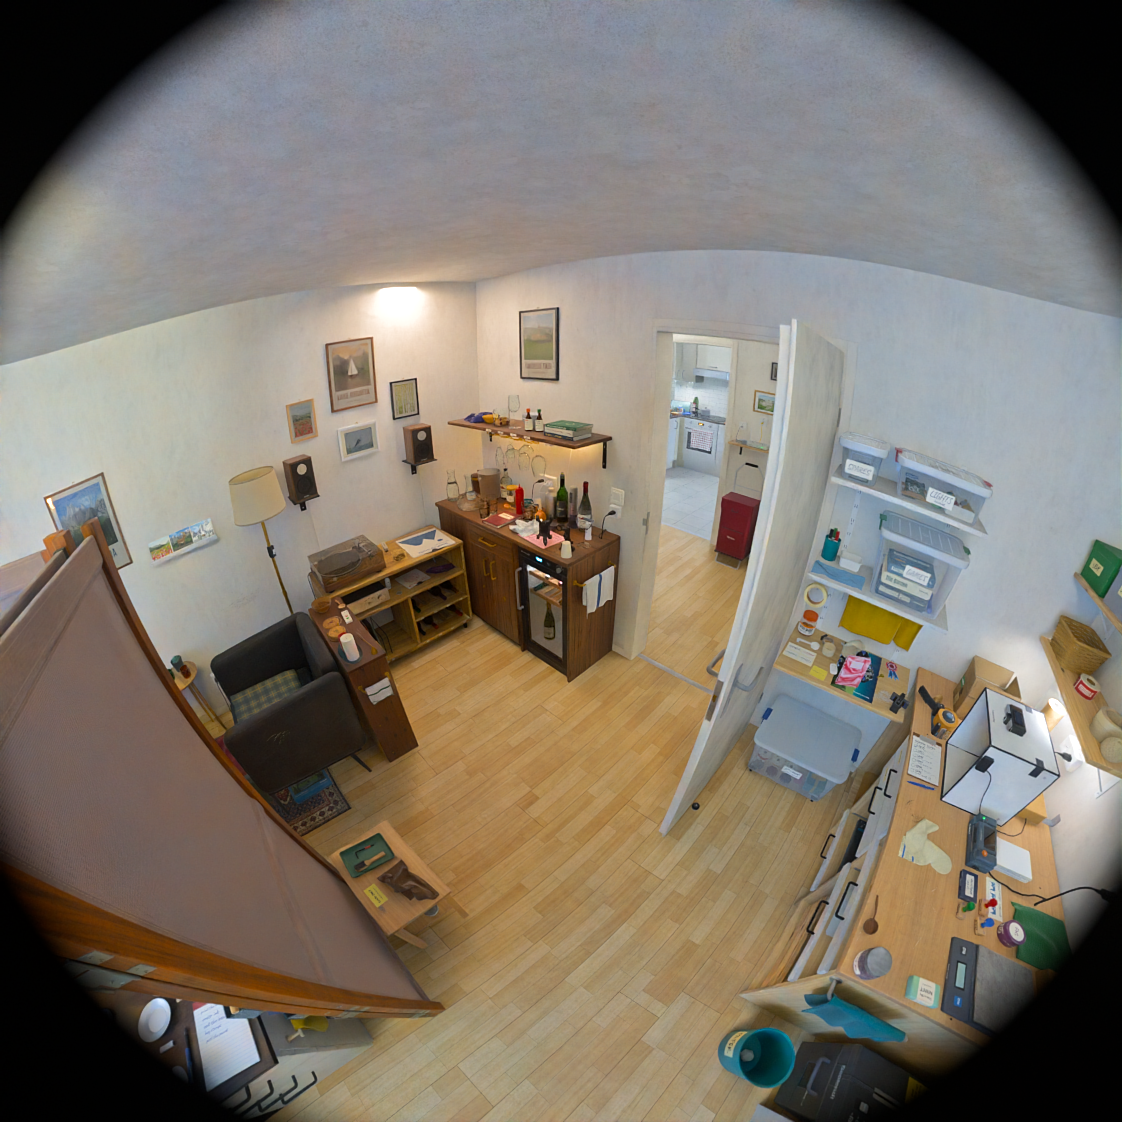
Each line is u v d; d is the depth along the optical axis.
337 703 1.633
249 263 0.984
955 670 1.252
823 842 1.438
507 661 2.790
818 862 1.346
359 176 0.625
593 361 2.166
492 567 2.716
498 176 0.777
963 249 0.571
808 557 1.658
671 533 4.552
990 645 1.098
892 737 1.521
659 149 0.600
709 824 1.669
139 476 1.371
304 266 1.276
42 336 0.609
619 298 1.891
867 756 1.651
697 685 2.549
